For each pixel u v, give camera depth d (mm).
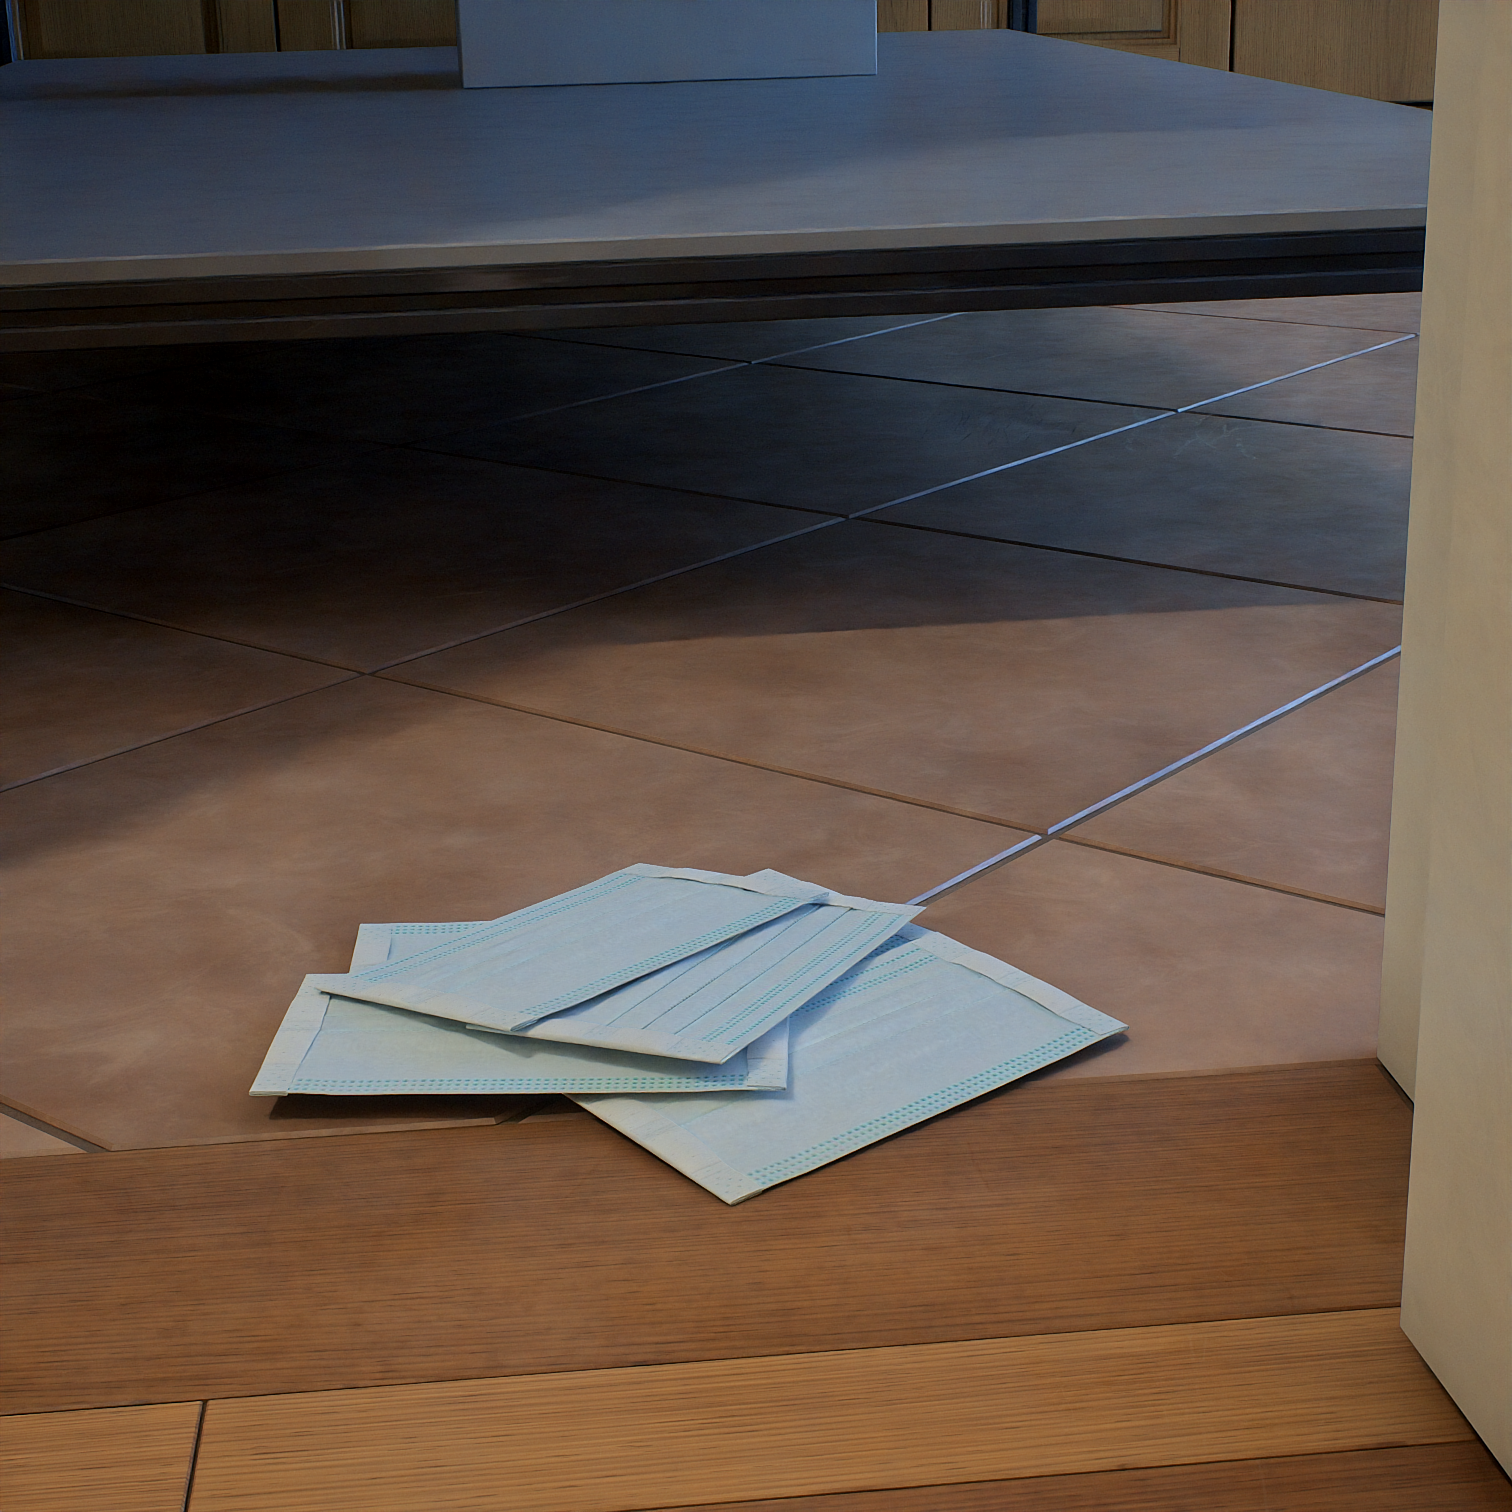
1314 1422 652
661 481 1742
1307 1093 830
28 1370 690
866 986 899
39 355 2318
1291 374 2073
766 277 1207
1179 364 2125
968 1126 814
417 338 2357
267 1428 661
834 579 1477
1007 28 3024
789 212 1270
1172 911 982
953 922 977
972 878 1025
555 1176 789
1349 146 1525
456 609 1434
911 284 1224
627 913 952
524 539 1590
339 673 1318
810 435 1881
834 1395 669
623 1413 663
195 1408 671
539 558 1542
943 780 1135
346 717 1246
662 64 2238
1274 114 1758
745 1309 711
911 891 1008
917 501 1665
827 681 1284
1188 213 1224
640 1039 828
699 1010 856
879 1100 824
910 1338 695
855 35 2250
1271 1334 692
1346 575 1457
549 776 1153
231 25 3175
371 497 1716
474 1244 750
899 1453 643
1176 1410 658
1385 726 1192
